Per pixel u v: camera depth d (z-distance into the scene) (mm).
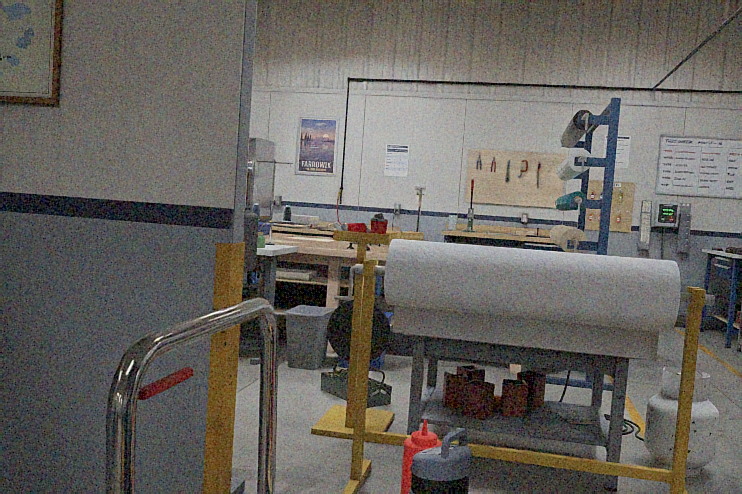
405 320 2874
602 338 2722
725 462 3432
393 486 2856
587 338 2733
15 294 2161
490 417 3225
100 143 2079
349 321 3506
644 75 7812
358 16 8432
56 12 2072
